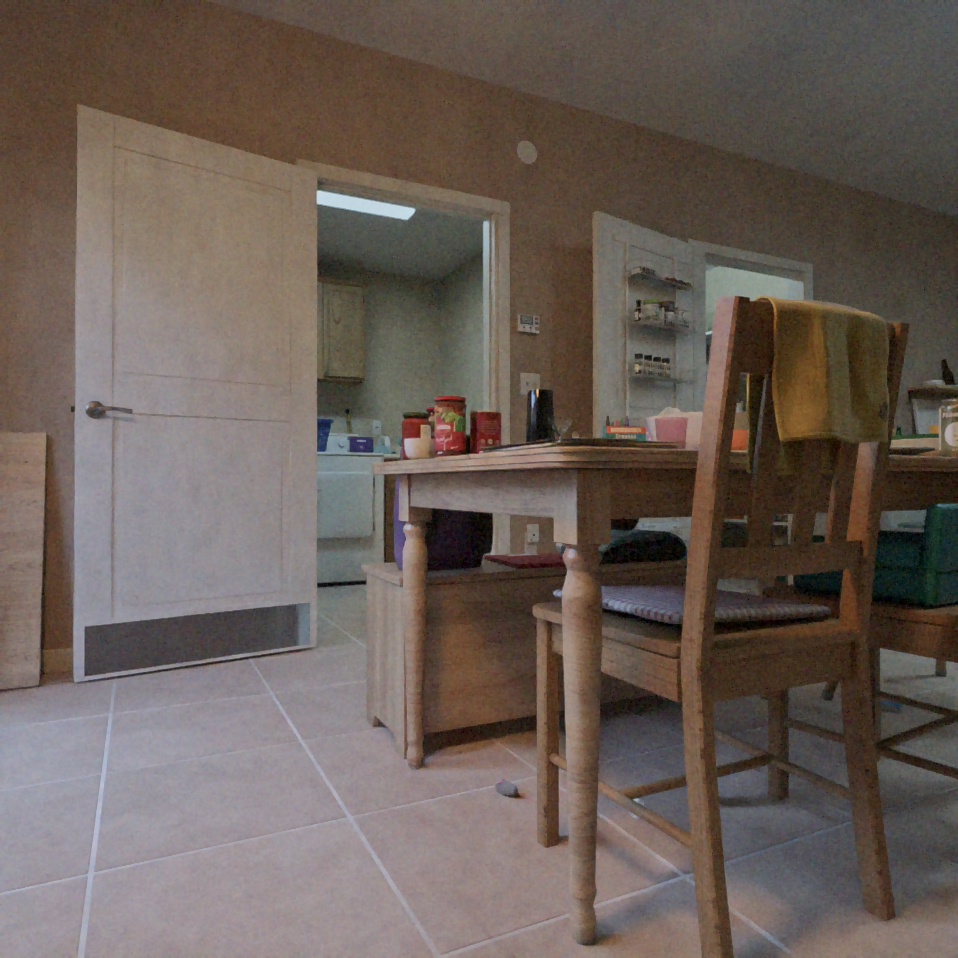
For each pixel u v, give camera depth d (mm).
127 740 1871
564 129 3569
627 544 2119
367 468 4778
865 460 1127
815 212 4410
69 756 1761
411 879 1213
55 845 1327
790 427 954
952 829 1387
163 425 2555
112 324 2455
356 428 5532
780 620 1197
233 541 2703
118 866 1256
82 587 2394
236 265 2718
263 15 2898
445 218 4507
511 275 3423
